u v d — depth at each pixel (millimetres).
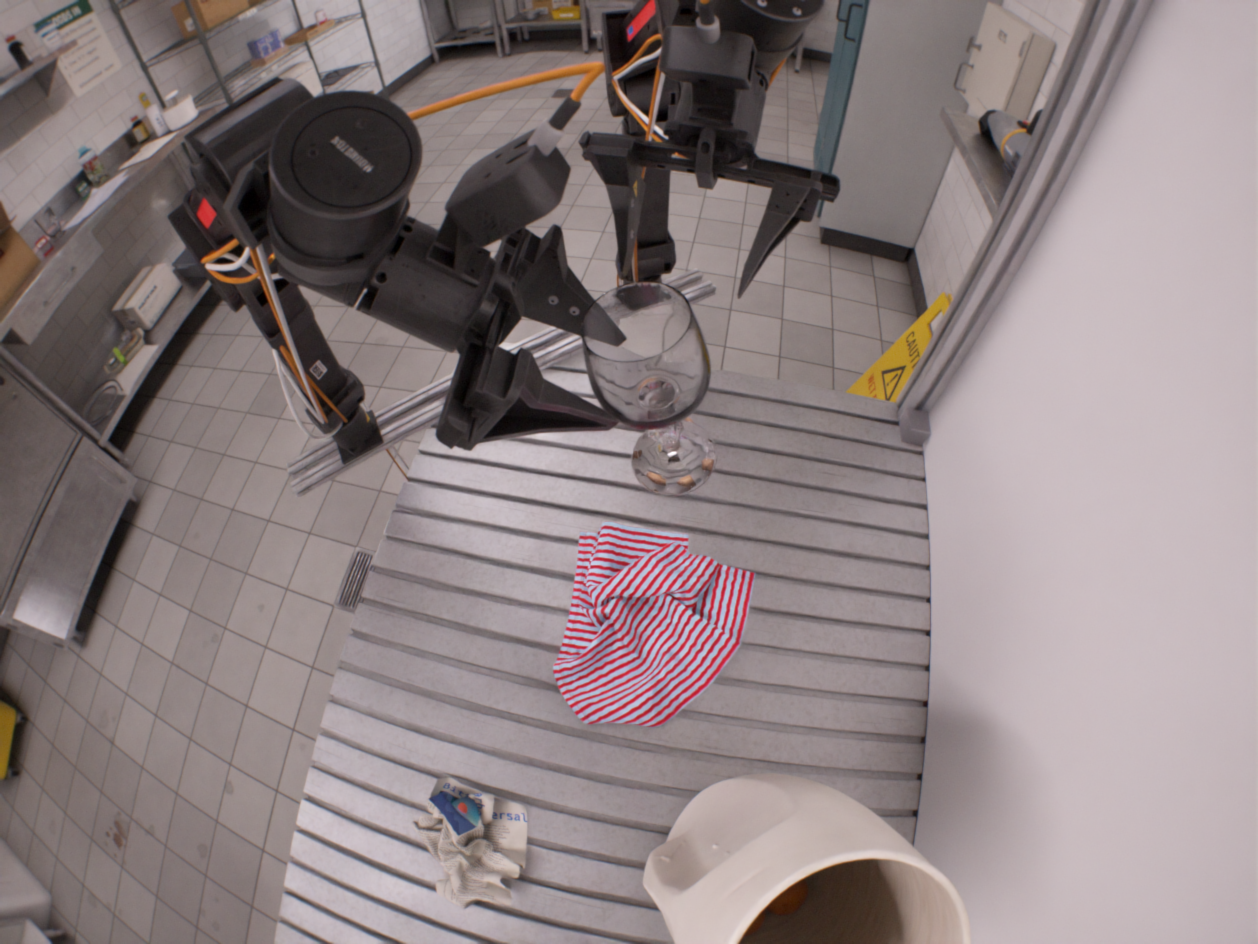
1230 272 188
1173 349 252
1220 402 207
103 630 1385
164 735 1232
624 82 485
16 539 1004
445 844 488
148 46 1337
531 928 467
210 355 2004
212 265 304
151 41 1337
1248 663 161
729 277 2075
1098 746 273
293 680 1352
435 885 496
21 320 1041
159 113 1426
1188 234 222
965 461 599
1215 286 204
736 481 723
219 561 1528
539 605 654
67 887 900
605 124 2790
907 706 575
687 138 305
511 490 722
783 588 652
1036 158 371
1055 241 405
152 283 1756
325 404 597
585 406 290
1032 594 413
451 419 232
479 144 2731
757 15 220
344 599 1480
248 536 1572
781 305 1998
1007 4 1001
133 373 1697
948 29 1189
